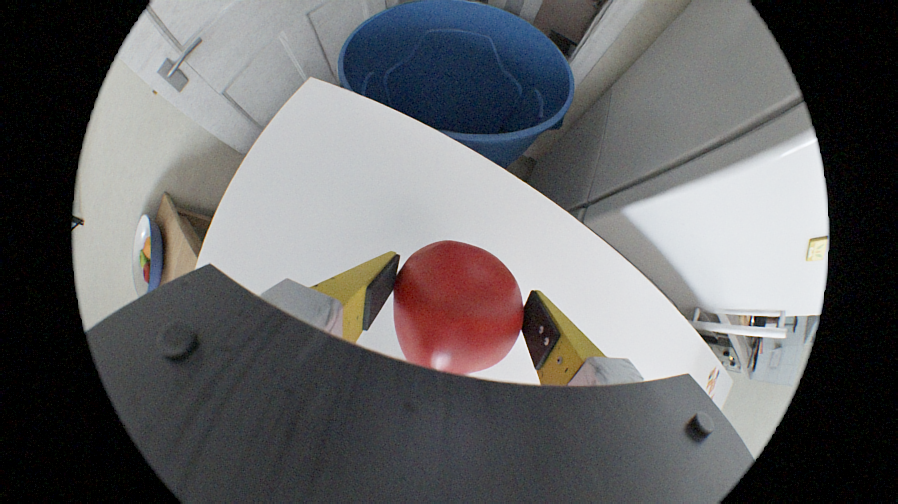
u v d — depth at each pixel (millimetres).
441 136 252
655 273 382
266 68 430
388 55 585
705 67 120
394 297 82
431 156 247
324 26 499
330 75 708
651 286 253
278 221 219
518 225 244
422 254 85
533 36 485
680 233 235
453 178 245
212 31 161
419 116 1029
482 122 1024
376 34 471
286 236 218
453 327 65
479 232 239
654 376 232
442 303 67
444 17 522
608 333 236
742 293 167
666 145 227
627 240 362
